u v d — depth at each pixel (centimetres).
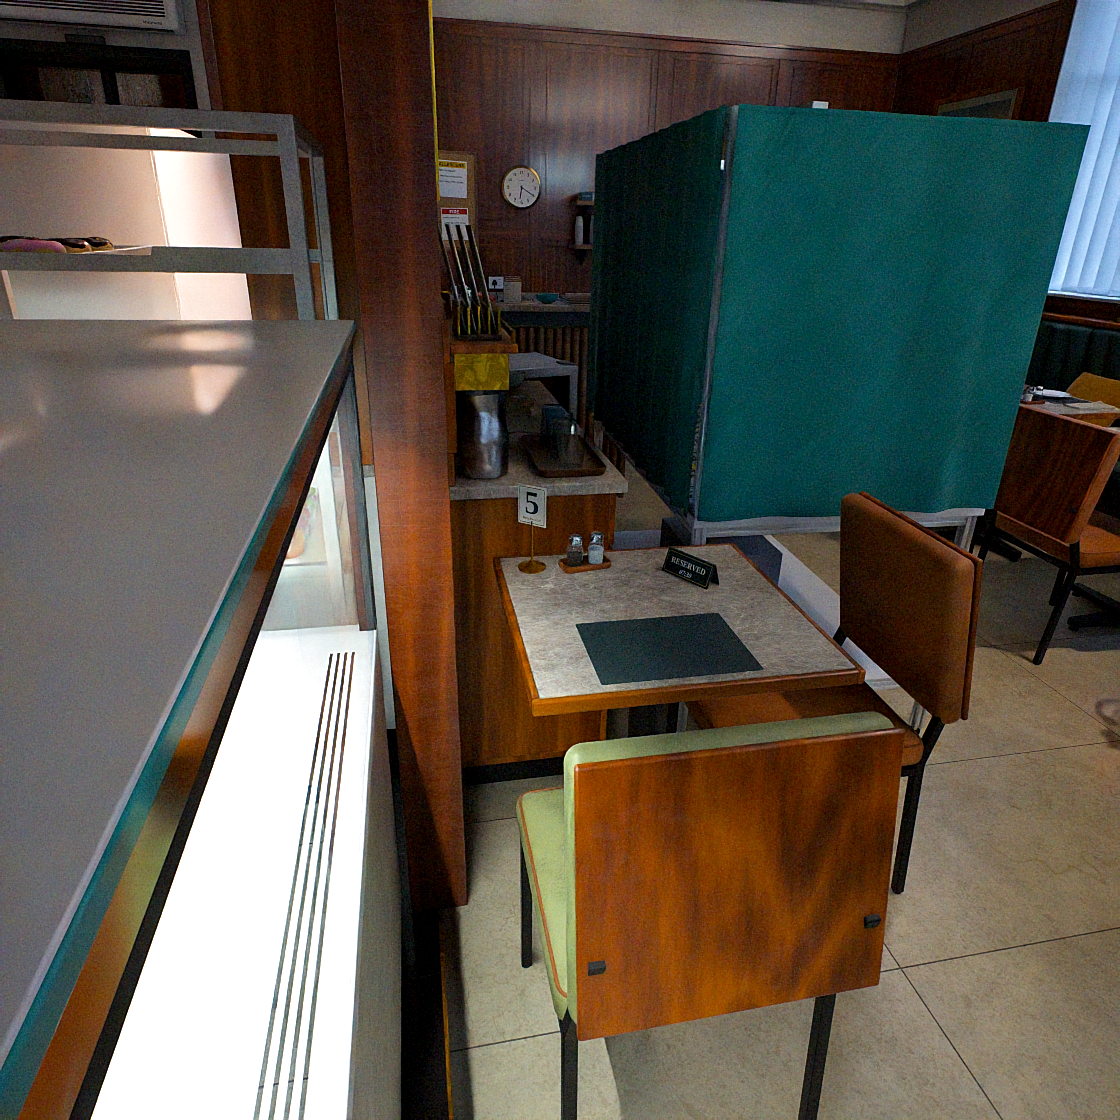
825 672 132.5
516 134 549.0
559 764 216.8
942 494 200.6
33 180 173.7
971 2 507.4
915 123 163.2
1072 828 203.8
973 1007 155.6
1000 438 197.9
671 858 92.4
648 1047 146.3
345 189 163.1
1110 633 305.9
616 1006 96.0
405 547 137.3
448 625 145.4
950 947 168.7
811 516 196.4
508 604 153.3
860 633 187.0
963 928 173.4
